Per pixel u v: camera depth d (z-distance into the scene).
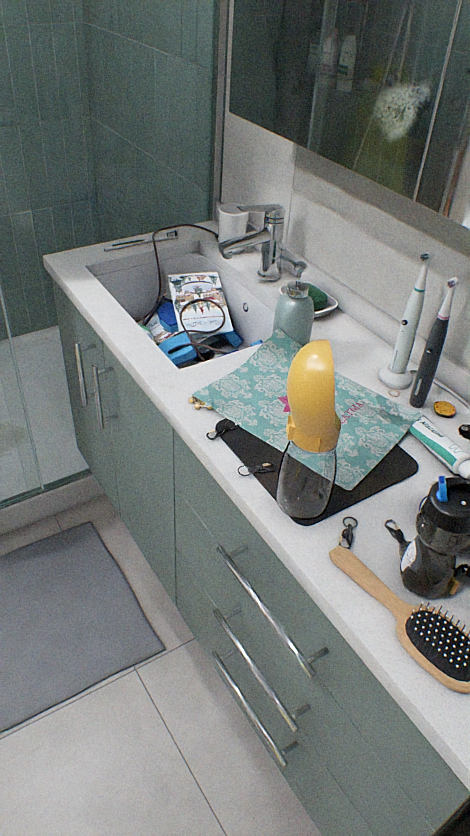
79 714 1.459
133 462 1.342
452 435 1.001
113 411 1.351
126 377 1.195
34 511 1.873
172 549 1.299
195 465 1.026
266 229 1.305
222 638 1.201
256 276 1.382
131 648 1.591
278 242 1.322
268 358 1.124
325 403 0.698
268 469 0.909
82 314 1.277
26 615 1.648
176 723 1.456
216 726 1.455
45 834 1.258
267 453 0.941
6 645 1.578
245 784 1.358
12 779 1.337
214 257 1.473
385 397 1.067
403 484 0.911
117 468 1.480
